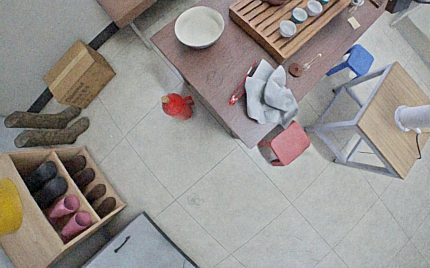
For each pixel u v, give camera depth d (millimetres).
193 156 1043
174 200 1020
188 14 504
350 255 981
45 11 660
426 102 570
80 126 1005
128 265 589
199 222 1009
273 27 509
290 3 518
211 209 1016
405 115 527
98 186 948
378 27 1124
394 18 1134
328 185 1025
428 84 1086
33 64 798
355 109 1067
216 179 1032
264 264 982
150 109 1065
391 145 555
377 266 969
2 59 650
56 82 837
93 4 823
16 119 744
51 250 496
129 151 1044
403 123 540
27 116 748
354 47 894
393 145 555
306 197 1020
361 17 573
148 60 1092
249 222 1009
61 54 901
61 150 826
